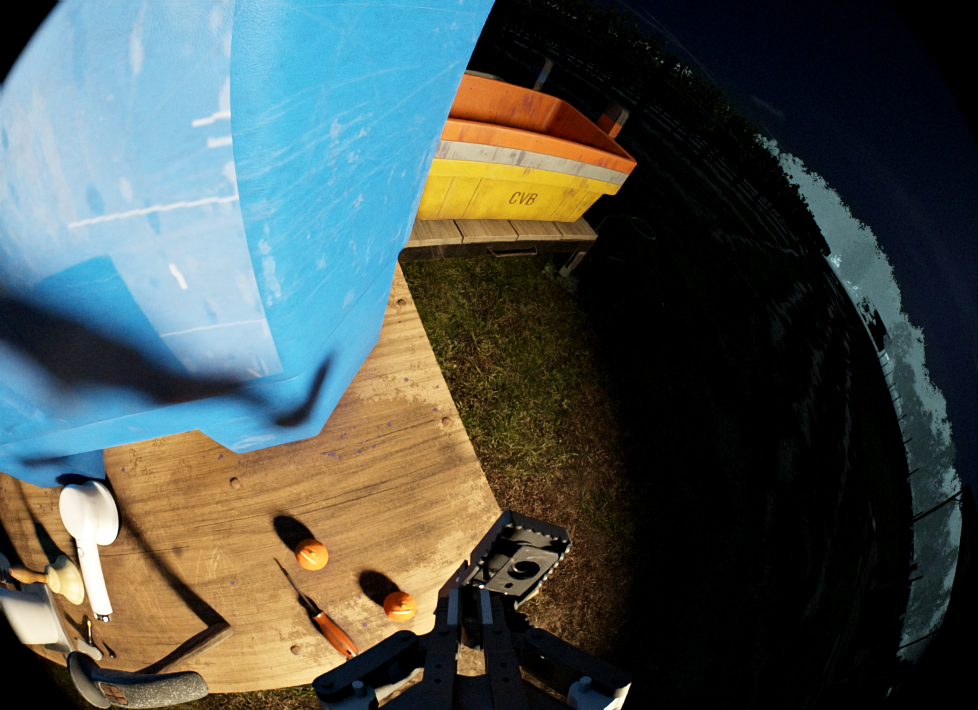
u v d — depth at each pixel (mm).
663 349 1722
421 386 527
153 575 228
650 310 1870
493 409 1195
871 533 1902
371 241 248
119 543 221
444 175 597
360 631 311
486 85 773
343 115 119
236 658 221
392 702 74
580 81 6395
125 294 98
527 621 182
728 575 1117
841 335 5879
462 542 422
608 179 770
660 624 910
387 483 433
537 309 1544
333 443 435
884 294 47289
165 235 92
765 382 2104
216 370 184
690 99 3844
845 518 1780
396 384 514
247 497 351
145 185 70
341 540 371
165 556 254
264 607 283
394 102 150
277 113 84
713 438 1535
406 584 367
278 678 229
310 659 264
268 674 227
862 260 40324
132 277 95
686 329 1939
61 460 154
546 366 1386
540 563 182
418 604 356
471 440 1109
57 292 65
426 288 1384
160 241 92
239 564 300
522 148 601
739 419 1716
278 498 368
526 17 4817
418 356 552
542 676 103
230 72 59
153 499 285
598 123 845
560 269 1712
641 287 1930
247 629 255
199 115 64
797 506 1547
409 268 1404
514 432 1186
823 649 837
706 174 6021
